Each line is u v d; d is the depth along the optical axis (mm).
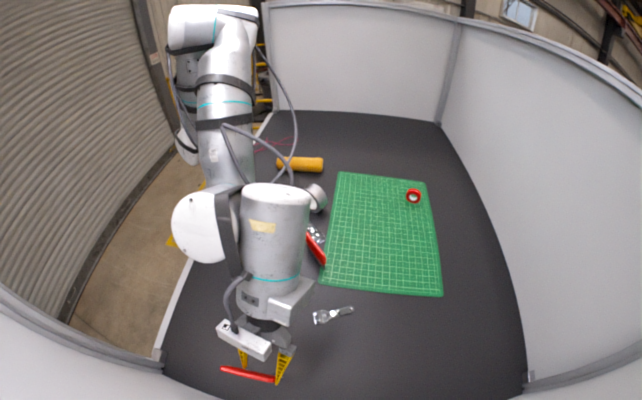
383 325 626
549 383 272
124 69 1685
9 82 465
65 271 1277
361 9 1038
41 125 920
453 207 935
